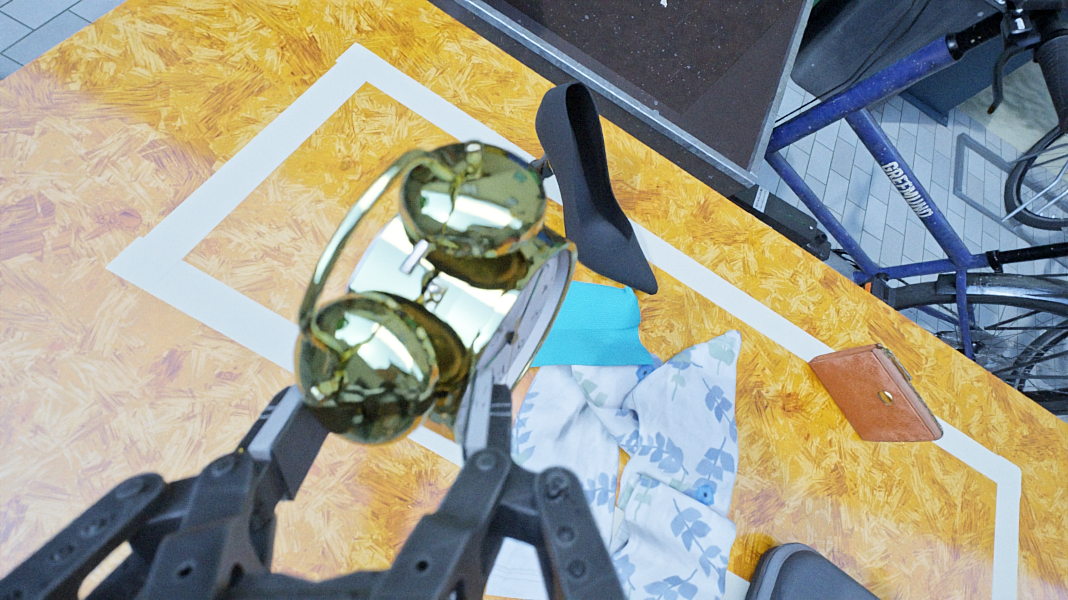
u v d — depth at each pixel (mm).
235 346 406
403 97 534
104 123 434
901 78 761
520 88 587
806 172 1812
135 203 420
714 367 526
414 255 125
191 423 379
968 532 564
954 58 706
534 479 116
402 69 546
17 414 351
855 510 529
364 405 119
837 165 1878
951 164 2106
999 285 1035
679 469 466
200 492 105
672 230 583
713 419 500
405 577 84
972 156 2175
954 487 580
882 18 1624
